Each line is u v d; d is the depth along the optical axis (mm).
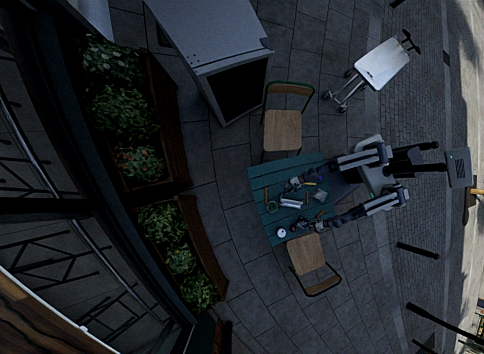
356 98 1575
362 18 903
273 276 1335
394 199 1097
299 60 768
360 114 1726
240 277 993
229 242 867
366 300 2666
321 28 680
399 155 1079
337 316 2190
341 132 1620
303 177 740
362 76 852
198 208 539
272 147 809
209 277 557
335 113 1451
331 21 690
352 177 1568
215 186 645
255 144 864
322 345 1981
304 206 1016
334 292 2098
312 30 631
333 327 2142
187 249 378
